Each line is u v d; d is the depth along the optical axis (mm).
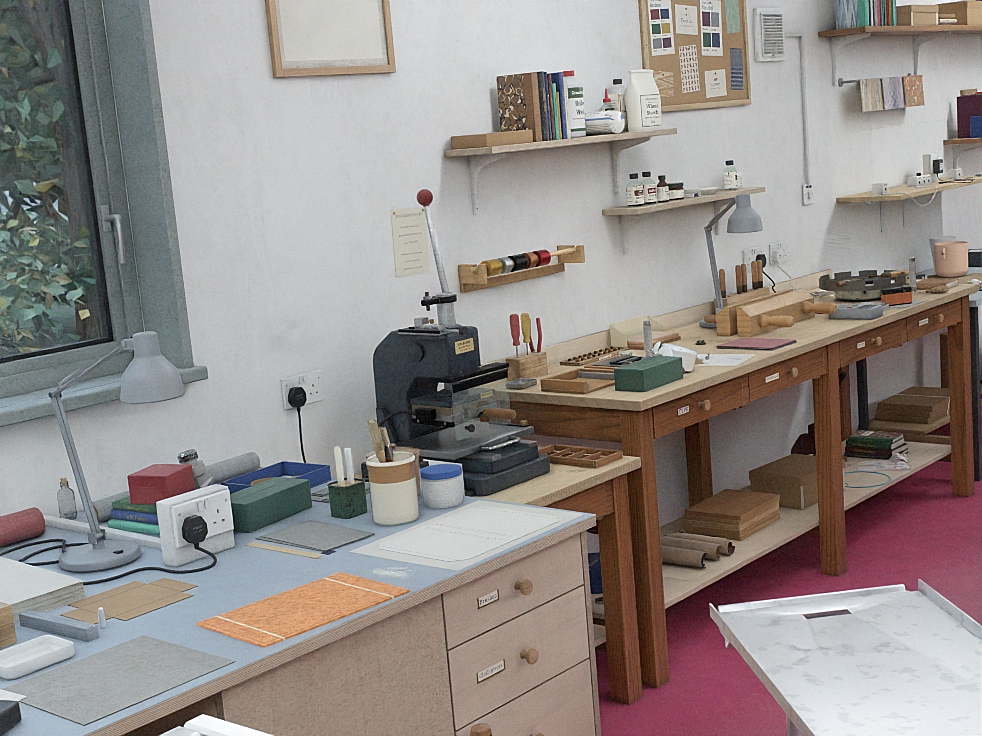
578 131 4732
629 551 4085
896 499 5973
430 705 2729
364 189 4139
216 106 3723
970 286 5762
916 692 1859
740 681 4226
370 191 4158
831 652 2017
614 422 4177
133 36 3530
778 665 1987
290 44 3890
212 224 3732
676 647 4537
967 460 5891
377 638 2611
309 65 3946
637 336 5029
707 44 5447
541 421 4361
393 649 2644
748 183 5748
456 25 4401
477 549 2866
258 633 2474
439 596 2733
